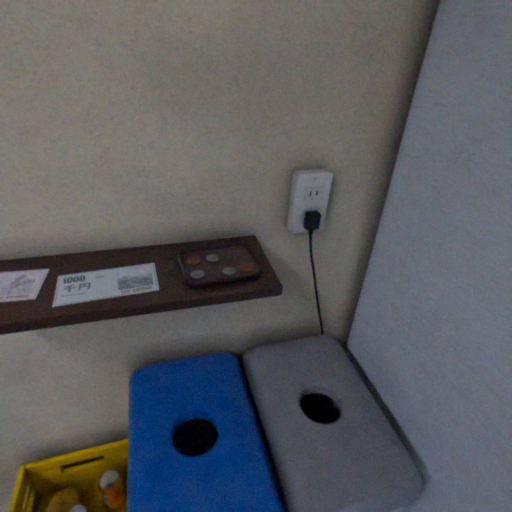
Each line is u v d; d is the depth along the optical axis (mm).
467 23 505
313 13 531
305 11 527
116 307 517
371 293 807
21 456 882
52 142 532
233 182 642
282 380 758
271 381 755
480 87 495
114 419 900
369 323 828
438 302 612
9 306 509
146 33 491
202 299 547
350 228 770
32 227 591
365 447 644
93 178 575
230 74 546
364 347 860
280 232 727
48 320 495
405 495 592
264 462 617
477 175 513
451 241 571
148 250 647
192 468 601
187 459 613
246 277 582
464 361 571
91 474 925
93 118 529
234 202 664
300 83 580
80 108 518
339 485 589
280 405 708
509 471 518
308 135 632
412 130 628
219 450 628
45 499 906
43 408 816
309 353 824
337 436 659
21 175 545
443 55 549
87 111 522
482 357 538
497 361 514
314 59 566
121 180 588
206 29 506
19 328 490
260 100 578
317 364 798
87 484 937
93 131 538
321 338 865
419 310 660
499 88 469
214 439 994
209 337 833
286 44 544
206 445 998
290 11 522
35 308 508
